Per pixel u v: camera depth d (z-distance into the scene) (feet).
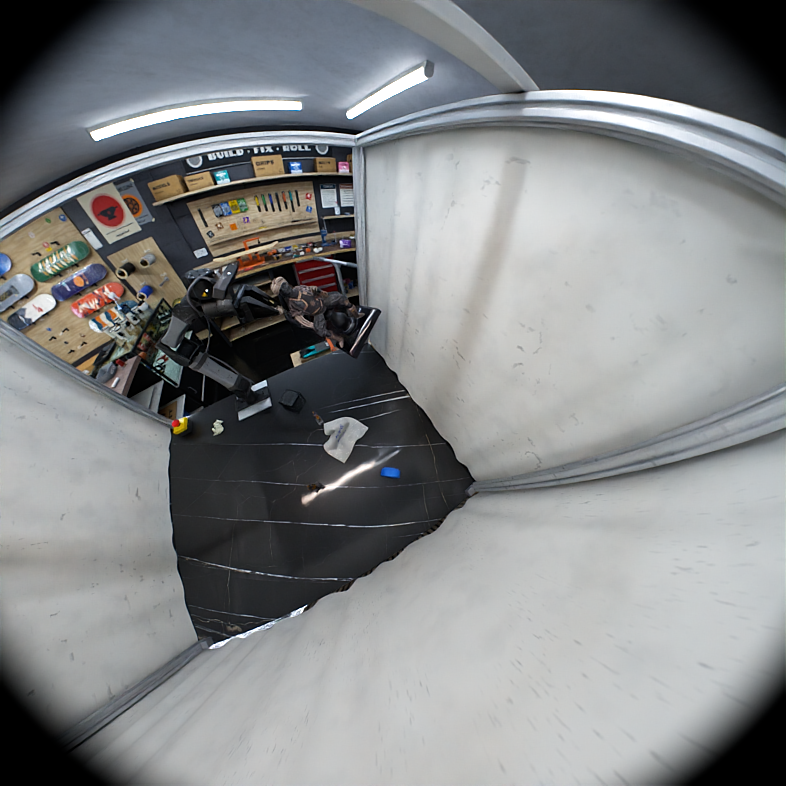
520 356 1.045
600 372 0.646
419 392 2.543
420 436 2.500
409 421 2.617
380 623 0.694
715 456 0.241
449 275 1.218
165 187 2.334
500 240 0.803
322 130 3.663
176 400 3.778
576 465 0.857
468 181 0.720
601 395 0.683
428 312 1.631
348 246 6.488
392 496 2.024
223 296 1.000
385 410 2.683
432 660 0.379
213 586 1.122
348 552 1.619
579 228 0.477
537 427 1.112
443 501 2.027
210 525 1.488
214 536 1.432
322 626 0.850
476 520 1.364
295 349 6.854
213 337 6.954
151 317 3.205
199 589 1.056
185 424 1.998
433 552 1.290
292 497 1.875
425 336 1.841
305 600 1.264
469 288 1.152
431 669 0.343
